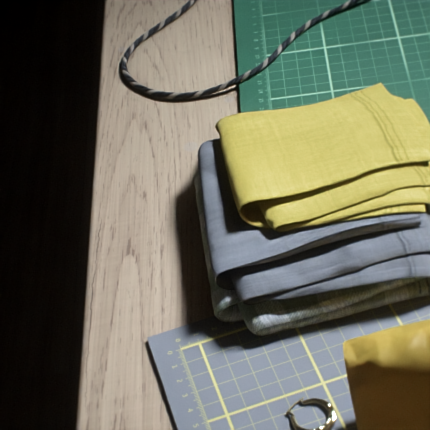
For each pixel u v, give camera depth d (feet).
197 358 1.863
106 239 2.126
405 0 2.551
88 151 7.357
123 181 2.245
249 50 2.497
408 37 2.443
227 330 1.899
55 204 7.011
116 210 2.183
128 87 2.481
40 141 7.515
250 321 1.862
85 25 8.504
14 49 8.403
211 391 1.808
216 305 1.889
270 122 2.123
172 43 2.584
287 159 2.031
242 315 1.888
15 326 6.284
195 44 2.567
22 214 6.987
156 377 1.858
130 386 1.852
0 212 7.033
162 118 2.379
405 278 1.873
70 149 7.402
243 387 1.804
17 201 7.087
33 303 6.397
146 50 2.579
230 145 2.070
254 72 2.414
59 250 6.693
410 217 1.908
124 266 2.064
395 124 2.076
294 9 2.592
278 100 2.346
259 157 2.038
